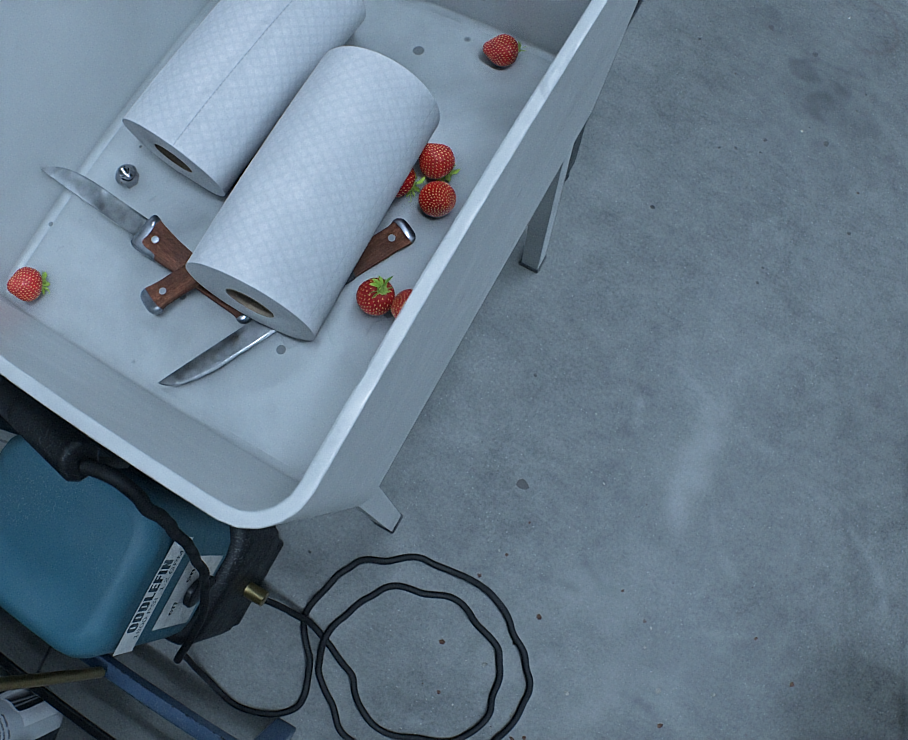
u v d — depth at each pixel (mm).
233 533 961
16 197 654
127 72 712
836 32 1411
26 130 624
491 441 1211
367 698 1115
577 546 1171
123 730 1097
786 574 1156
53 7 575
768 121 1353
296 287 564
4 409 483
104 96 699
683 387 1230
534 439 1211
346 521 1181
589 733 1100
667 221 1301
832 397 1225
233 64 615
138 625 736
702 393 1228
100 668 907
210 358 665
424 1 765
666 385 1231
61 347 583
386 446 552
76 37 621
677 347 1246
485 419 1219
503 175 390
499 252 604
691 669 1122
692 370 1237
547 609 1148
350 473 433
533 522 1180
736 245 1290
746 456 1202
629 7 552
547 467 1200
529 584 1157
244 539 964
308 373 672
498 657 1121
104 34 652
